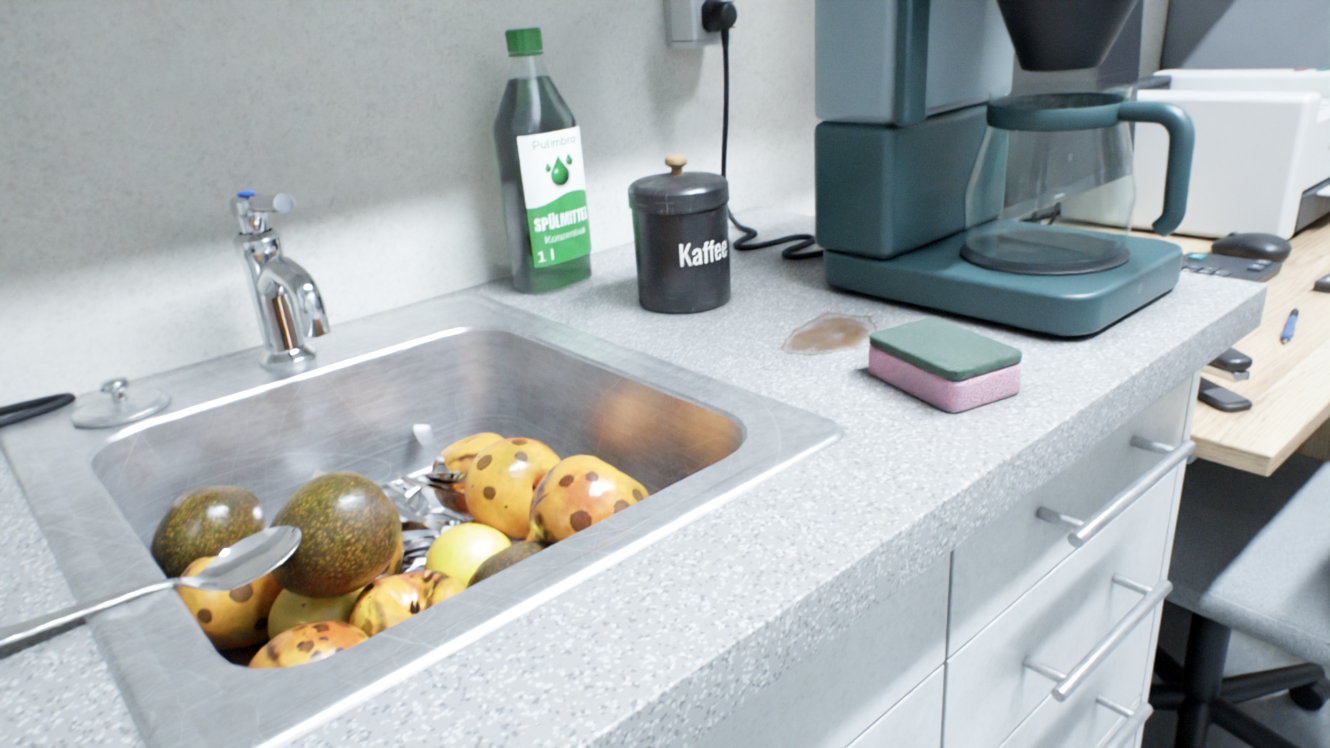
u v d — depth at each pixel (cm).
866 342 74.9
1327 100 162.2
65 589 49.5
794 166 128.7
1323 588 111.9
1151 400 69.3
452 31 90.4
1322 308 123.9
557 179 90.8
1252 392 101.9
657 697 38.7
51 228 72.7
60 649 44.7
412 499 77.0
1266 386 103.1
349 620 56.5
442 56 90.3
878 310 82.0
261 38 79.2
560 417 80.5
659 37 107.4
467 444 74.7
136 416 69.6
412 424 83.4
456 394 85.8
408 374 82.4
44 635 45.9
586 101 102.8
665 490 54.2
